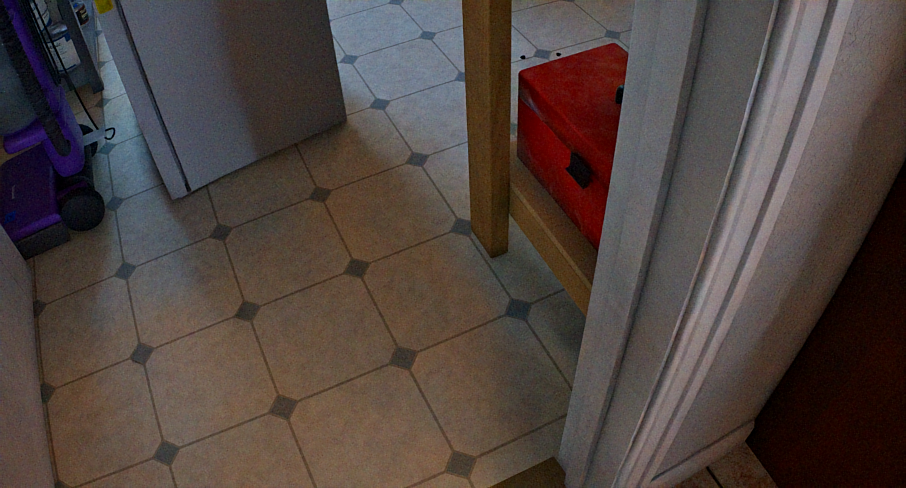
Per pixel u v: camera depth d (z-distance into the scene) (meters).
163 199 1.525
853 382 0.802
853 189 0.596
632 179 0.584
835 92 0.456
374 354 1.250
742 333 0.715
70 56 1.772
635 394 0.736
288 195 1.512
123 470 1.104
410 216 1.458
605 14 1.944
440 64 1.797
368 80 1.765
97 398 1.197
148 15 1.177
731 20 0.394
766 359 0.838
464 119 1.649
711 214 0.496
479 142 1.192
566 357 1.232
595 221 1.086
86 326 1.303
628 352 0.716
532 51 1.824
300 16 1.376
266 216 1.475
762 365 0.848
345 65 1.815
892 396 0.737
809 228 0.605
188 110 1.372
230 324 1.300
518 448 1.125
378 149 1.593
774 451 1.027
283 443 1.141
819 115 0.468
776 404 0.986
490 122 1.113
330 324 1.294
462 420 1.162
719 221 0.498
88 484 1.084
